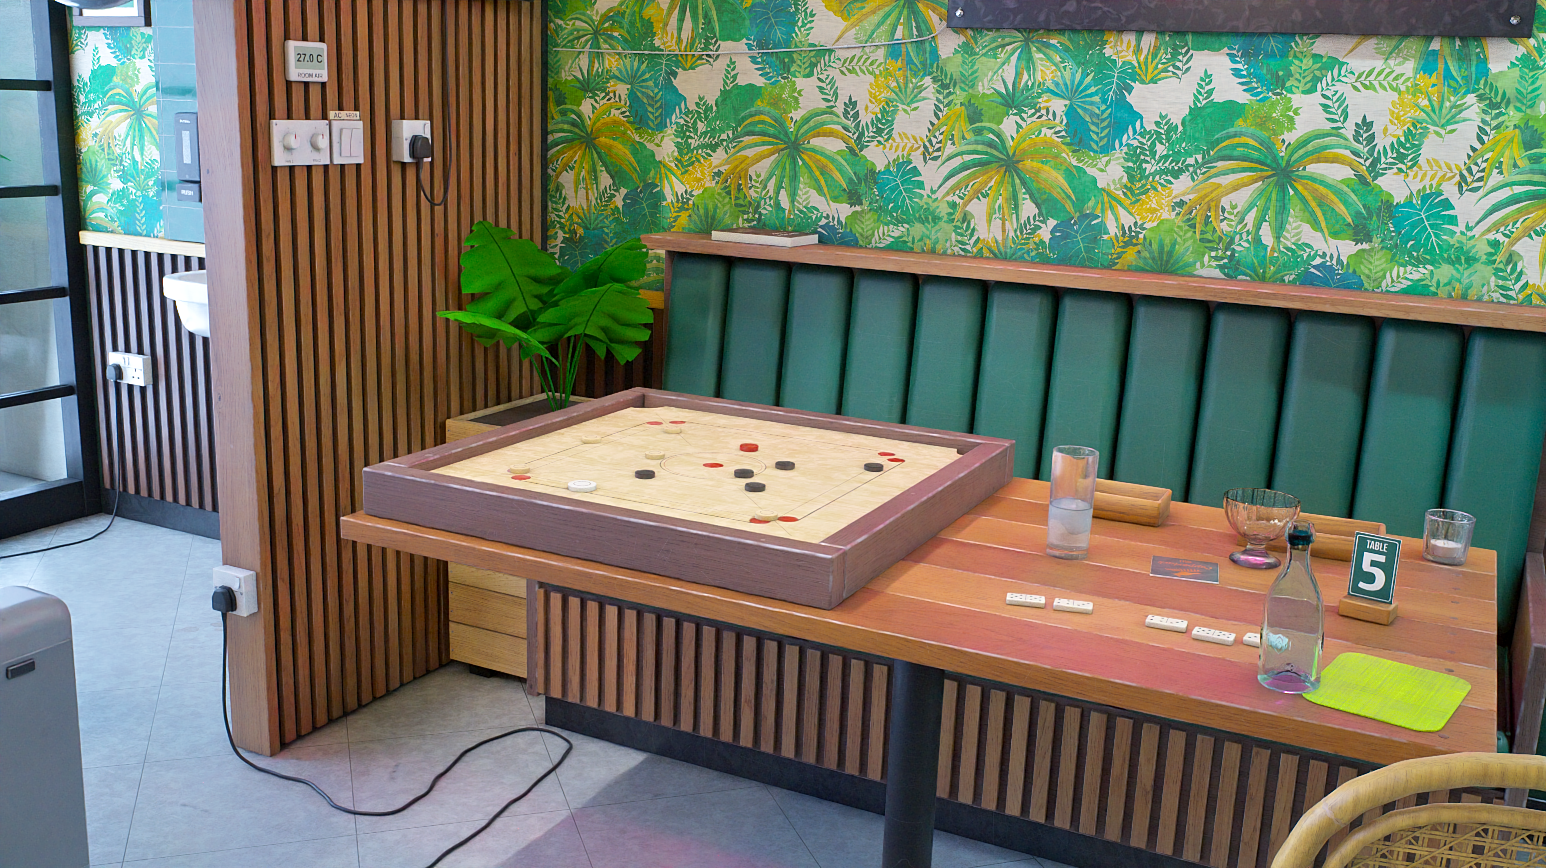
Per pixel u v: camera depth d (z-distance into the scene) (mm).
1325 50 2662
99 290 4302
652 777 2890
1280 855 1206
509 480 2065
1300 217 2738
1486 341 2541
